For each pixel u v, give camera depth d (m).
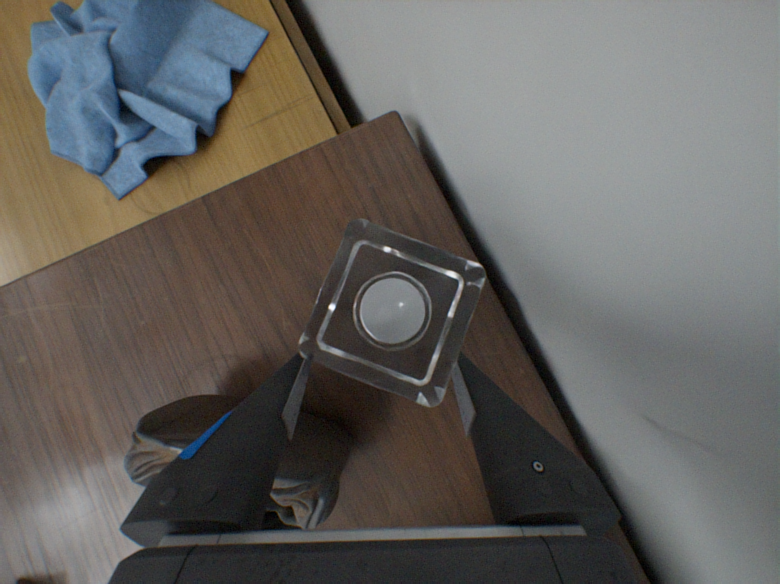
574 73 0.096
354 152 0.208
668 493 0.153
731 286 0.082
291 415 0.114
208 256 0.198
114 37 0.295
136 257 0.196
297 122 0.330
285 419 0.108
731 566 0.134
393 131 0.211
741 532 0.120
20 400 0.185
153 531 0.078
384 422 0.190
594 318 0.143
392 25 0.196
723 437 0.107
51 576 0.176
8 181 0.314
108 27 0.304
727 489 0.116
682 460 0.132
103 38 0.292
